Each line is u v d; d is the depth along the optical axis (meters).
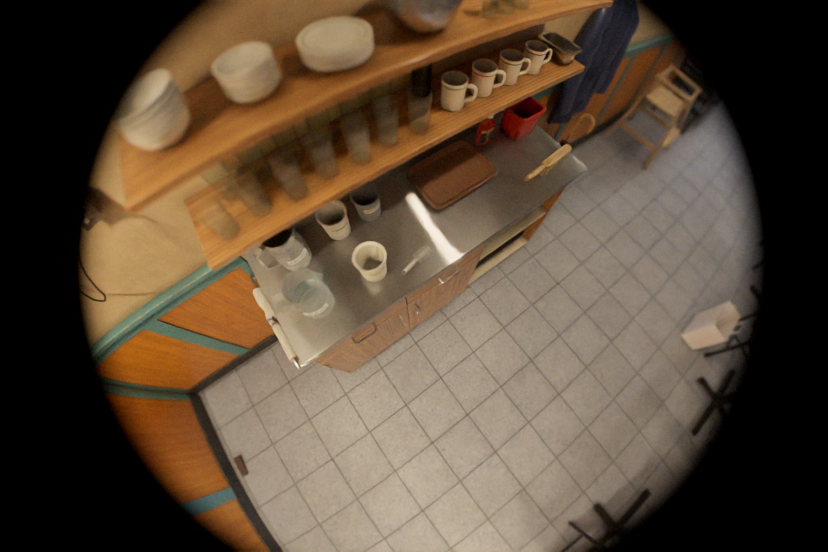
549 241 2.238
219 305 1.275
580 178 2.491
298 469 1.616
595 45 1.233
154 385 1.390
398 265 1.168
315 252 1.188
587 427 1.719
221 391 1.779
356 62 0.592
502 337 1.946
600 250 2.212
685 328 1.964
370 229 1.233
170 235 0.865
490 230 1.236
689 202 2.424
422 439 1.699
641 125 2.807
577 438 1.694
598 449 1.664
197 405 1.672
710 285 2.100
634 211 2.365
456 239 1.217
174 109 0.464
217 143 0.527
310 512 1.522
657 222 2.327
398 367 1.865
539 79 1.040
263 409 1.746
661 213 2.365
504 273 2.129
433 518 1.526
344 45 0.587
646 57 2.024
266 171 0.851
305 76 0.605
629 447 1.661
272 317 1.172
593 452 1.658
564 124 2.073
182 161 0.511
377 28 0.686
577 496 1.559
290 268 1.123
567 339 1.941
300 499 1.549
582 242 2.238
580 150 2.626
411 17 0.595
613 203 2.393
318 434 1.699
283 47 0.657
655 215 2.355
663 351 1.901
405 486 1.595
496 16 0.722
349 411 1.757
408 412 1.760
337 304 1.102
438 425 1.731
